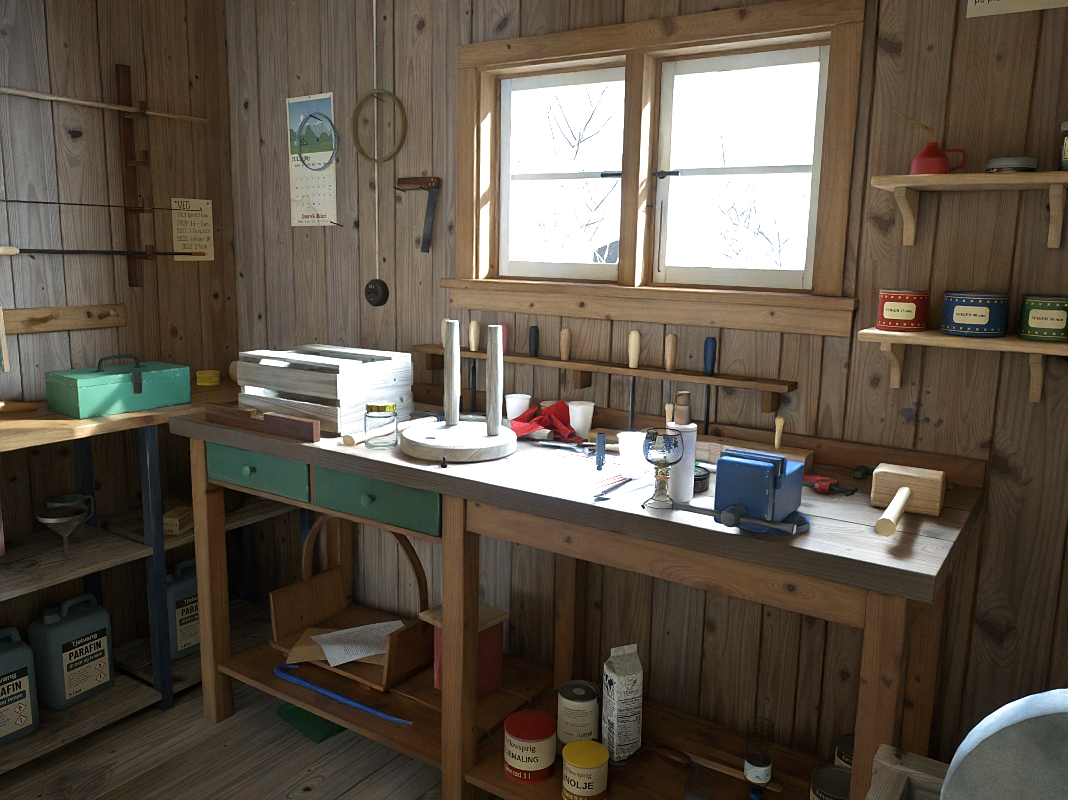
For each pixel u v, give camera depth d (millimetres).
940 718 1894
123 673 2711
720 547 1475
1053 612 1745
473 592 1889
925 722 1824
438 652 2283
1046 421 1707
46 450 2531
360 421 2171
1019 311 1707
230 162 2957
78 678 2409
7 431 2105
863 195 1846
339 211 2691
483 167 2384
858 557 1360
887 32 1769
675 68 2113
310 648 2424
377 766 2258
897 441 1866
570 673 2323
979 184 1568
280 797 2125
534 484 1729
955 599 1843
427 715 2173
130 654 2709
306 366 2455
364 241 2650
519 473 1809
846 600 1408
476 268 2426
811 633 2030
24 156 2389
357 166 2628
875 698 1393
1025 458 1736
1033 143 1656
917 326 1704
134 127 2643
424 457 1899
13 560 2291
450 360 2044
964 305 1632
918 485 1579
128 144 2610
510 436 1981
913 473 1598
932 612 1786
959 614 1843
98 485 2677
